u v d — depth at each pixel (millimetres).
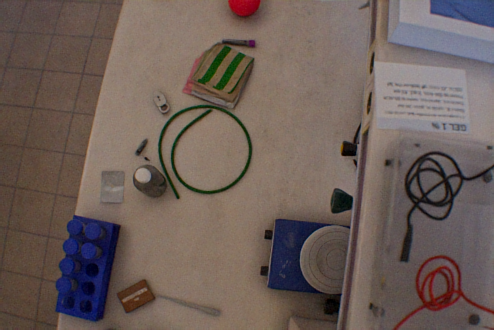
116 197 1118
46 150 2069
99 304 1048
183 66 1179
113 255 1093
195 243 1100
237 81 1148
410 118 679
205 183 1126
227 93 1144
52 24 2183
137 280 1085
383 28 707
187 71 1177
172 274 1088
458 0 670
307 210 1113
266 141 1143
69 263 975
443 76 691
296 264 1026
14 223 2008
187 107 1159
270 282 1021
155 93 1152
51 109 2104
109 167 1134
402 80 690
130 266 1091
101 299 1050
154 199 1119
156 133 1148
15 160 2060
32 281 1961
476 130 677
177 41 1192
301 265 1019
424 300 531
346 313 735
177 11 1208
